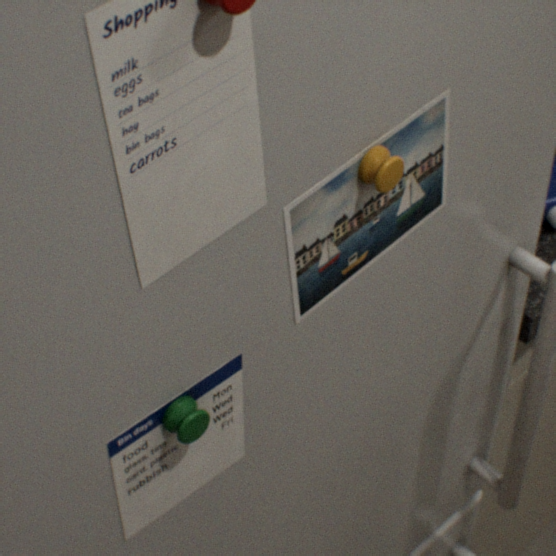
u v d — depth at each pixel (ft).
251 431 2.384
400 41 2.003
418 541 3.649
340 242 2.227
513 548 5.381
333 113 1.973
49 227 1.606
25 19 1.370
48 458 1.904
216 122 1.751
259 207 1.960
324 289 2.281
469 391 3.221
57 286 1.687
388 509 3.265
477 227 2.661
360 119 2.045
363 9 1.871
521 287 3.083
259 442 2.438
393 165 2.106
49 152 1.526
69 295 1.719
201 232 1.877
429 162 2.317
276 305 2.181
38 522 1.984
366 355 2.591
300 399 2.468
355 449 2.841
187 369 2.073
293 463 2.620
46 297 1.682
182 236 1.845
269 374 2.307
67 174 1.575
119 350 1.889
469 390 3.216
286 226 2.055
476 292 2.866
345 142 2.050
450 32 2.109
